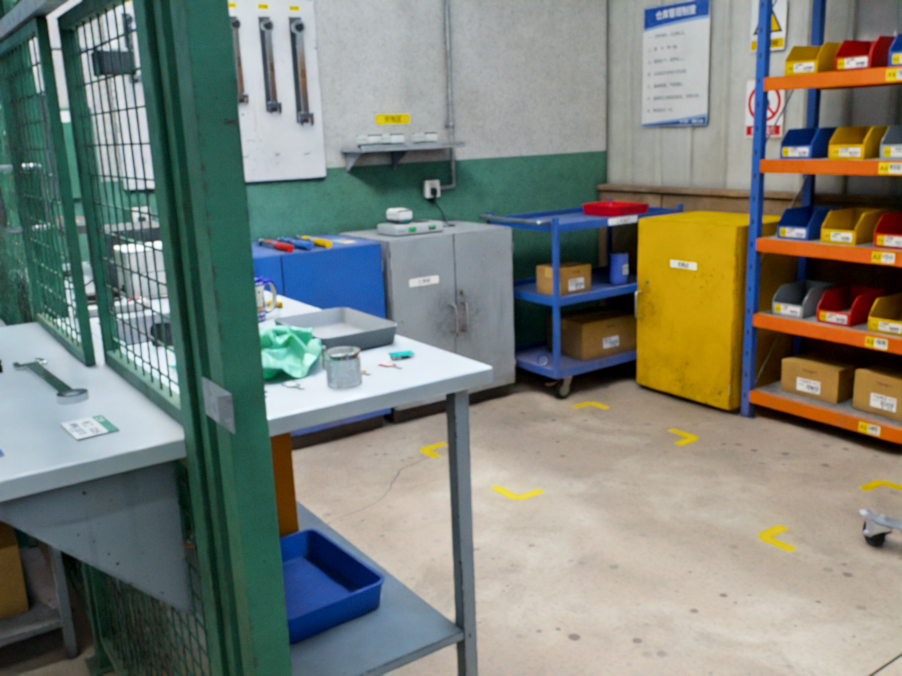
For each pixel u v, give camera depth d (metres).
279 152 3.964
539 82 4.776
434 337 4.055
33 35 1.520
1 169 1.912
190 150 0.965
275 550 1.078
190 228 1.065
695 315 4.067
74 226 1.532
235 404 1.013
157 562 1.255
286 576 1.801
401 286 3.901
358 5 4.083
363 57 4.145
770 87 3.585
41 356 1.689
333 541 1.825
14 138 1.887
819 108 3.859
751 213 3.764
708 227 3.919
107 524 1.203
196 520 1.207
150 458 1.175
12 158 1.915
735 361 3.958
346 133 4.163
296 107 3.973
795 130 3.691
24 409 1.353
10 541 2.307
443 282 4.029
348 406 1.340
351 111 4.158
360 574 1.733
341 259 3.704
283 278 3.566
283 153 3.976
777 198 4.151
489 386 4.299
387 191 4.348
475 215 4.686
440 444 3.792
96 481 1.184
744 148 4.366
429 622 1.618
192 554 1.919
